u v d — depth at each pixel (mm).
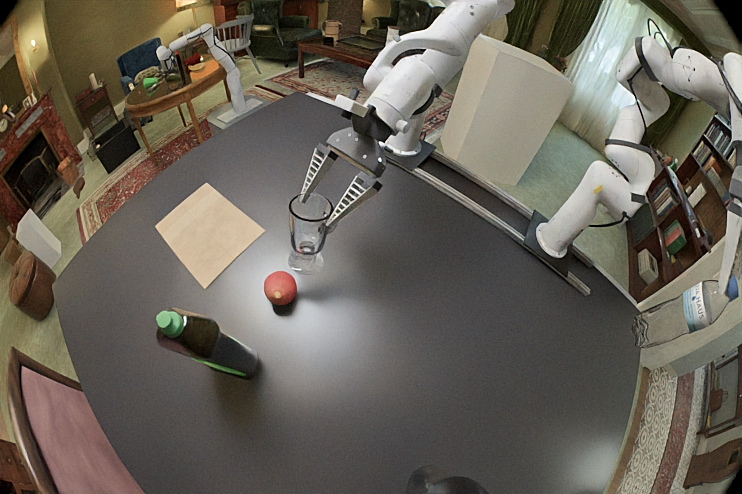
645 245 1608
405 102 379
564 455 408
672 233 1226
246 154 801
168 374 442
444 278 635
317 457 409
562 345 564
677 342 889
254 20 2422
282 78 2644
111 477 281
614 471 821
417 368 519
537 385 508
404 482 393
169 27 2064
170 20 1990
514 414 472
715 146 637
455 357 537
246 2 2088
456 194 762
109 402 365
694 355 876
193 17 2061
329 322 553
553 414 468
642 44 199
